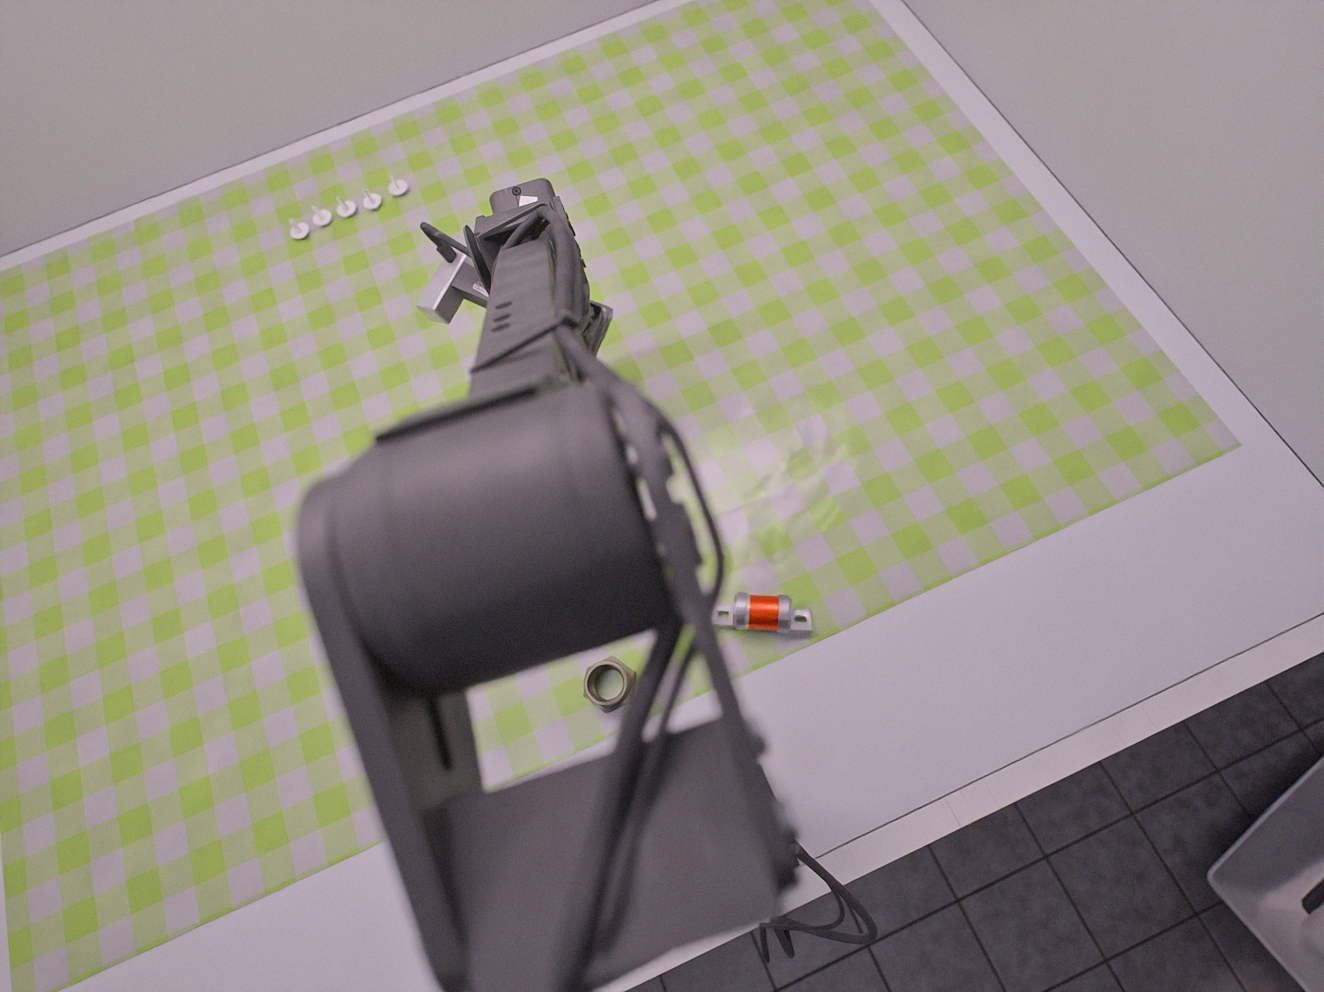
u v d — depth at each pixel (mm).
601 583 138
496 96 951
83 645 730
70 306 889
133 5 754
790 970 1245
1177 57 630
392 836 136
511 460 138
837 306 792
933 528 695
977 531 690
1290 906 976
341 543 136
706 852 141
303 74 885
